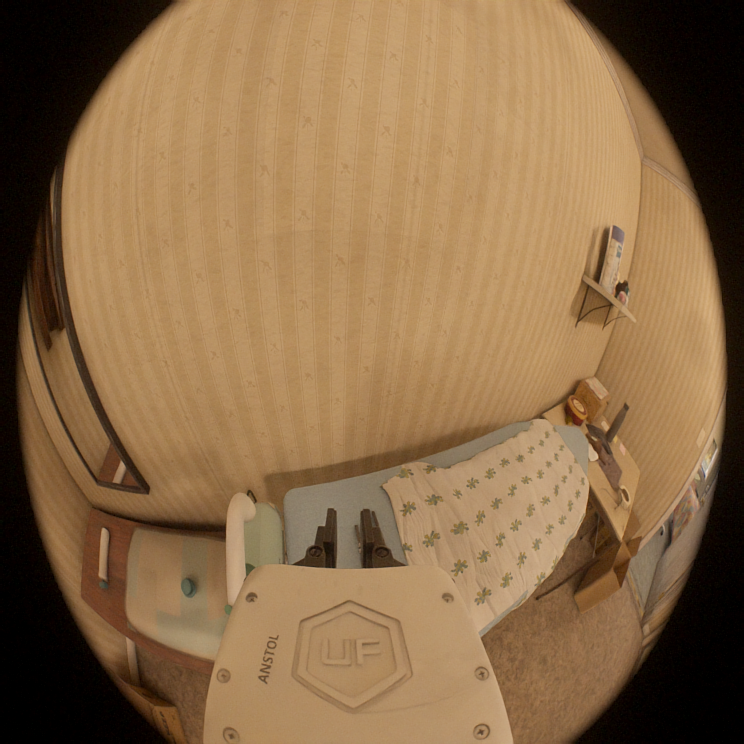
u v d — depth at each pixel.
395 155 0.296
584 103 0.206
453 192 0.351
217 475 0.519
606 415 1.161
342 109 0.236
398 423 0.625
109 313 0.216
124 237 0.180
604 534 0.844
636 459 0.792
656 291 0.550
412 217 0.360
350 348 0.459
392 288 0.421
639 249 0.639
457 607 0.063
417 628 0.056
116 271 0.196
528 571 0.321
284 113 0.214
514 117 0.273
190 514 0.575
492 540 0.386
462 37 0.167
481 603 0.294
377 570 0.086
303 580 0.076
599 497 0.567
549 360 0.778
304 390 0.474
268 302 0.359
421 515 0.431
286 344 0.410
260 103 0.191
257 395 0.442
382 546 0.122
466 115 0.270
